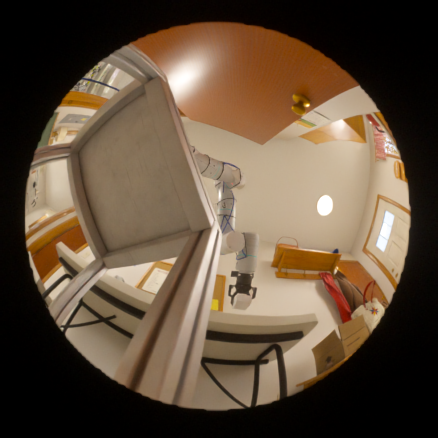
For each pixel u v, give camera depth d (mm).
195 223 258
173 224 305
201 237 232
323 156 1673
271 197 1934
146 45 154
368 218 1618
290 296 1080
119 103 209
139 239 325
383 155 980
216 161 744
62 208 2438
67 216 1506
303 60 140
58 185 2262
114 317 436
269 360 477
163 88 192
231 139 1772
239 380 384
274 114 600
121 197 300
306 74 198
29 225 1027
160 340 70
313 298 1035
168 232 311
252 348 419
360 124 567
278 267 1456
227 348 426
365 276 1254
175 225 305
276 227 2044
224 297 1034
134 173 281
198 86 551
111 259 310
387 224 1055
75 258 410
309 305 955
